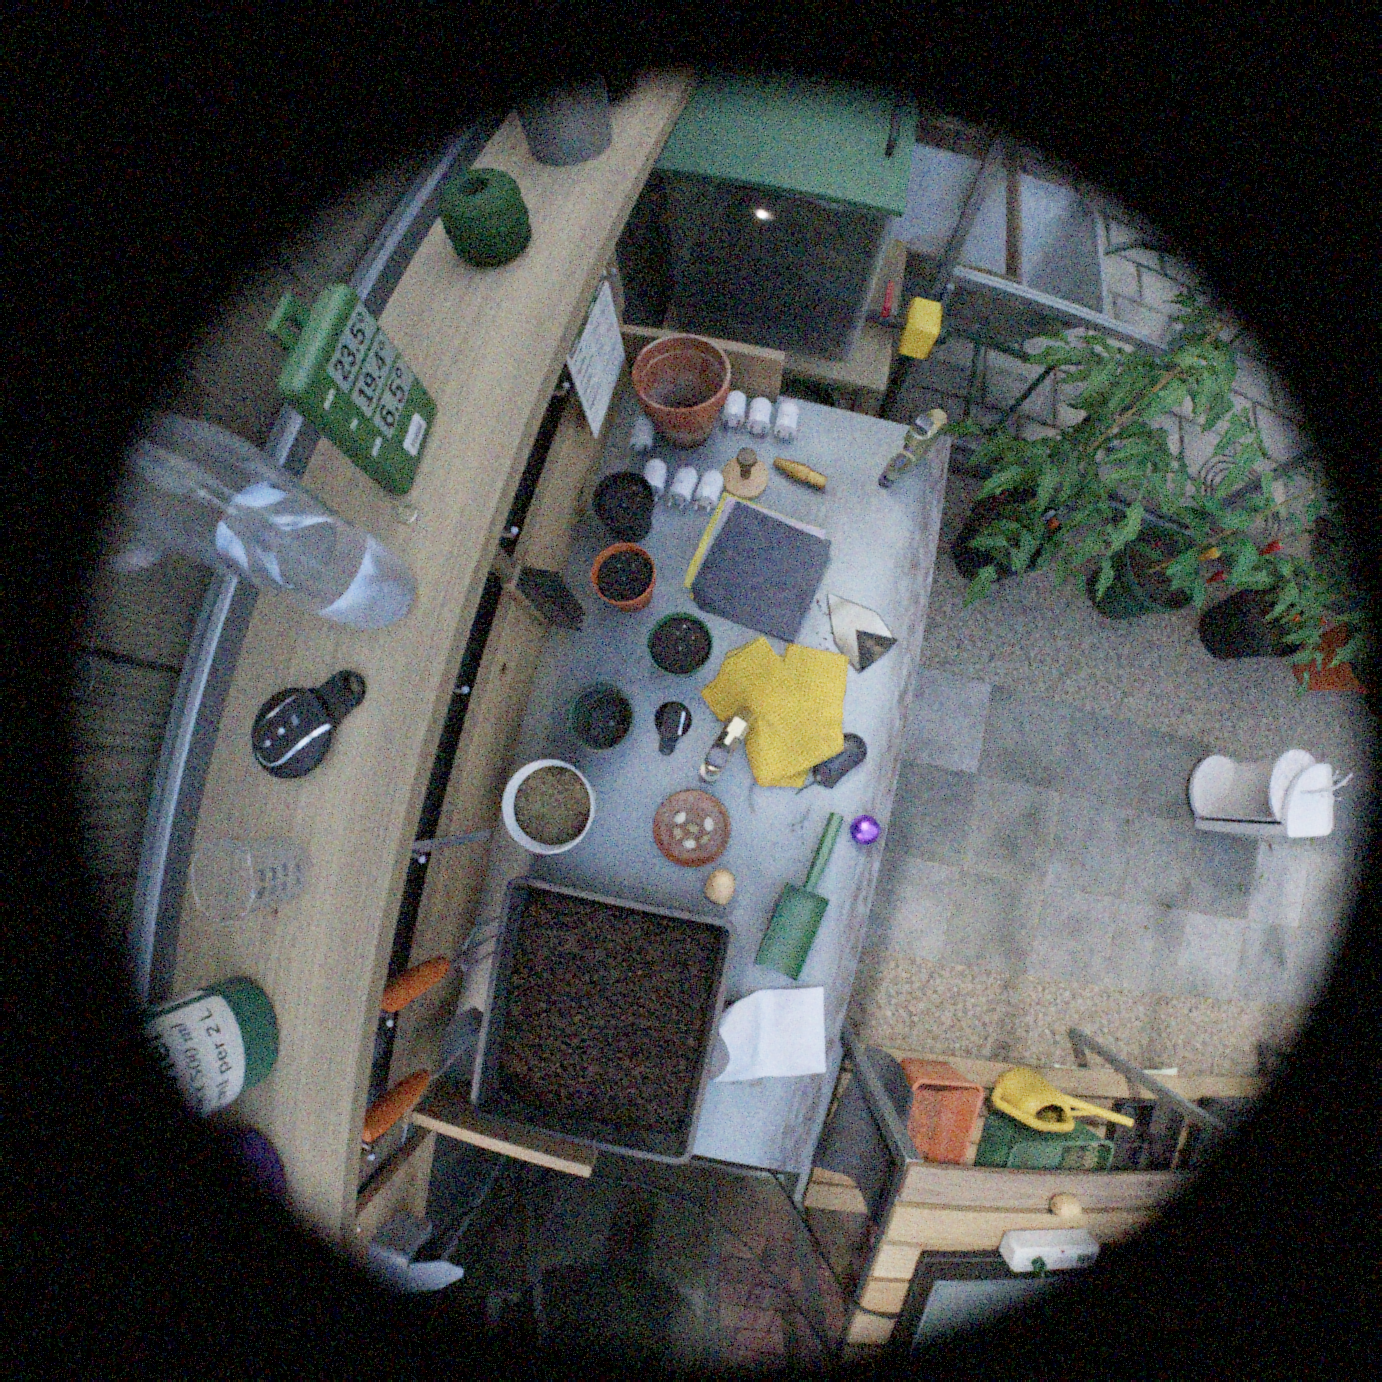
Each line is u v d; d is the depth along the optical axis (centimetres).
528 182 33.6
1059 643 165.6
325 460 30.6
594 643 77.3
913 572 79.0
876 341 89.6
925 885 156.3
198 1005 22.1
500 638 63.0
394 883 28.3
